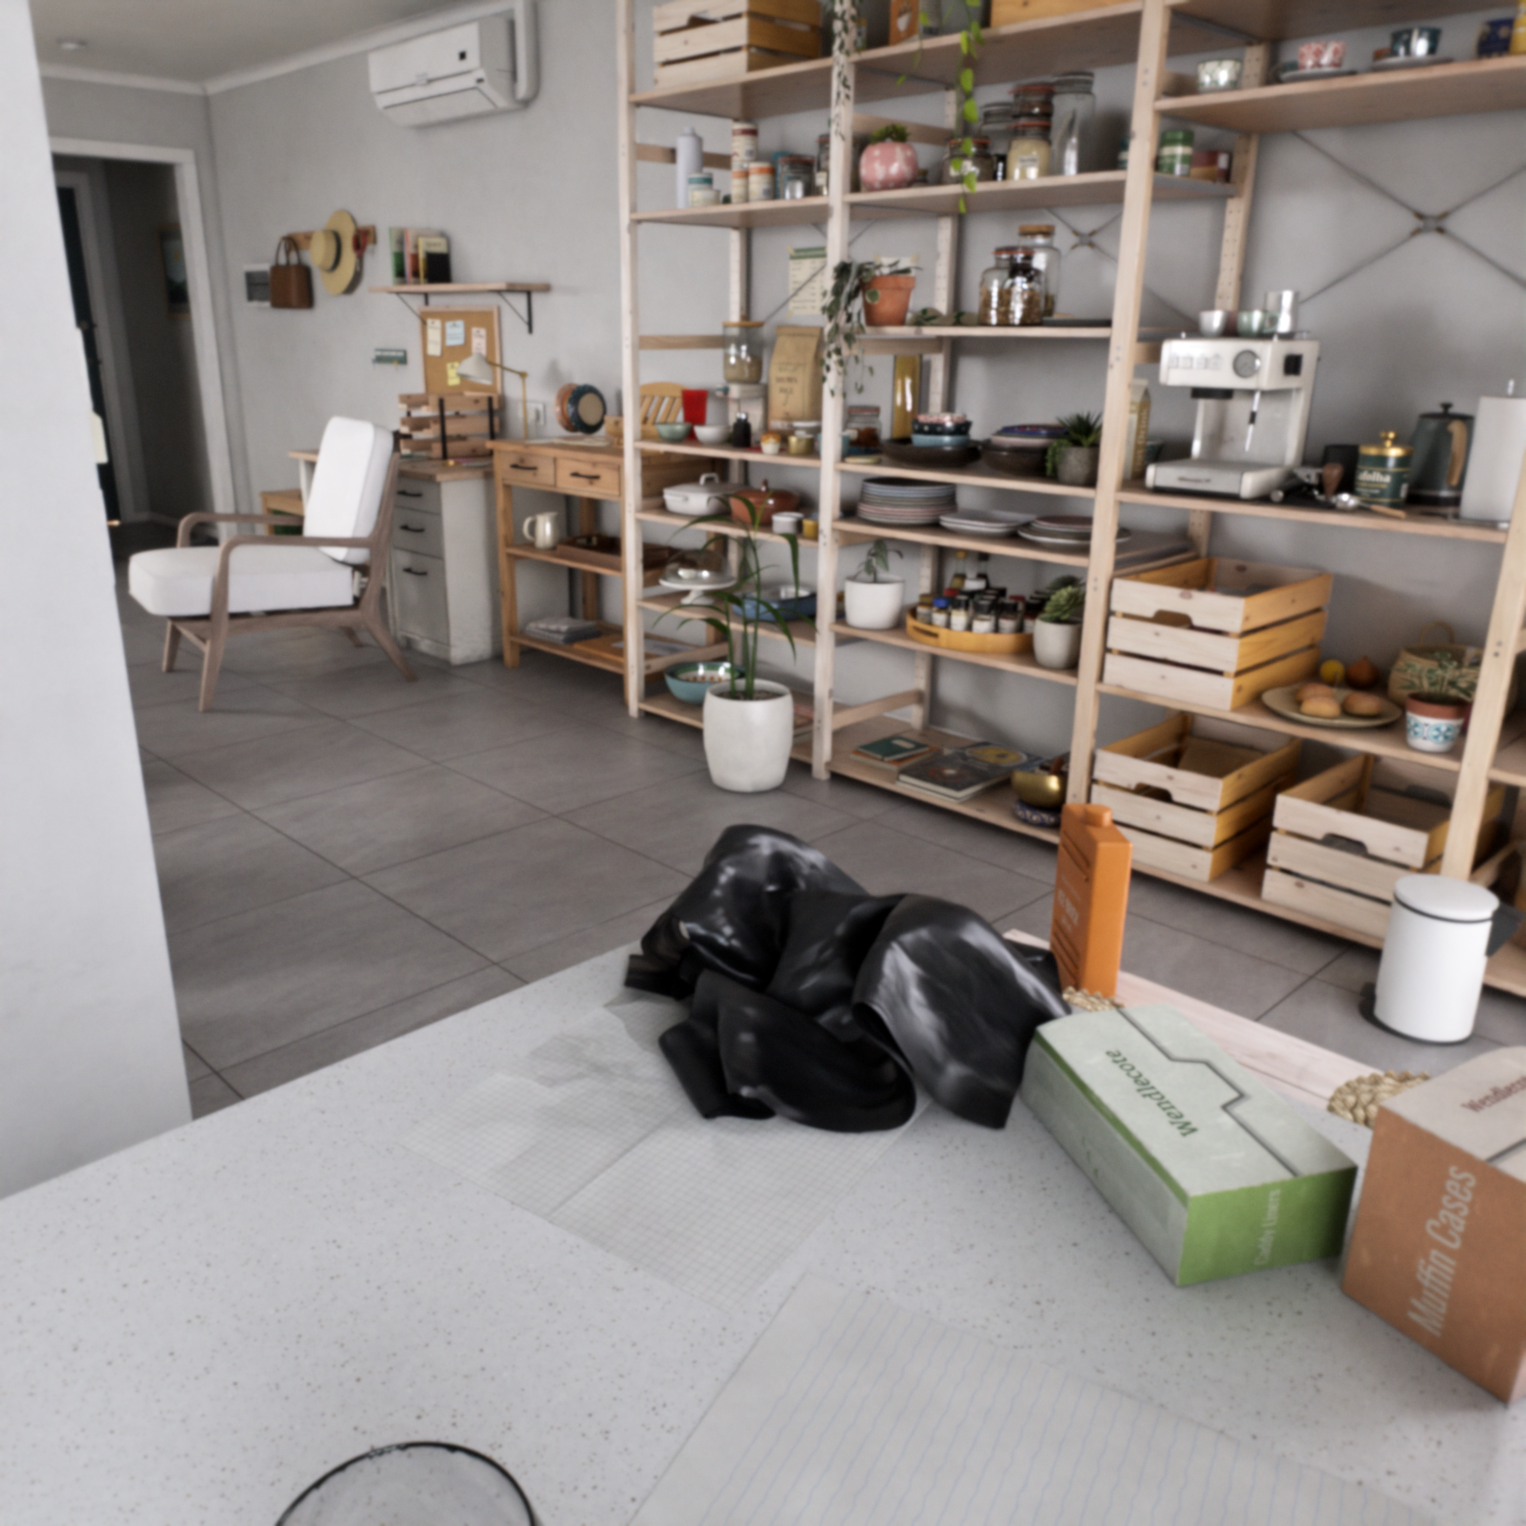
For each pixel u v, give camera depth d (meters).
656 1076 0.709
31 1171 1.617
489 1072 0.713
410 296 5.737
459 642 4.997
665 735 4.175
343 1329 0.531
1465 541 2.867
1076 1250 0.578
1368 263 2.888
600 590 5.194
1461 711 2.513
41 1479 0.462
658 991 0.791
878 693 4.228
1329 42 2.415
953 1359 0.516
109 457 8.305
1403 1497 0.457
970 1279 0.560
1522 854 2.724
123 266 8.007
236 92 6.486
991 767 3.610
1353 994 2.581
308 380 6.590
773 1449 0.475
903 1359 0.516
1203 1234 0.549
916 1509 0.451
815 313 4.072
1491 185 2.677
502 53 4.749
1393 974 2.425
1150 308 3.277
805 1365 0.513
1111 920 1.004
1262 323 2.704
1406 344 2.867
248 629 4.407
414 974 2.644
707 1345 0.524
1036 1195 0.614
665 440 4.048
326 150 5.985
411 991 2.577
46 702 1.499
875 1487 0.459
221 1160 0.637
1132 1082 0.621
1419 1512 0.451
